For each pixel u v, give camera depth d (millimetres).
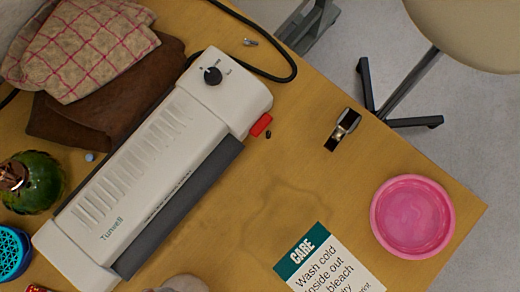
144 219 688
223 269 749
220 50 739
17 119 792
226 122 709
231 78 724
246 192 773
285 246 757
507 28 736
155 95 769
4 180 653
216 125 708
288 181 778
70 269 665
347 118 767
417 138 1723
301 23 1534
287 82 805
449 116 1740
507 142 1724
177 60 787
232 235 760
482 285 1625
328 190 776
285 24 1000
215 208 768
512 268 1638
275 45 816
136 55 767
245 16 833
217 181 776
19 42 766
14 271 711
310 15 1539
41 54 712
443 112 1743
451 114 1742
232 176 778
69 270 665
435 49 1043
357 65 1743
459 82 1766
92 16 756
